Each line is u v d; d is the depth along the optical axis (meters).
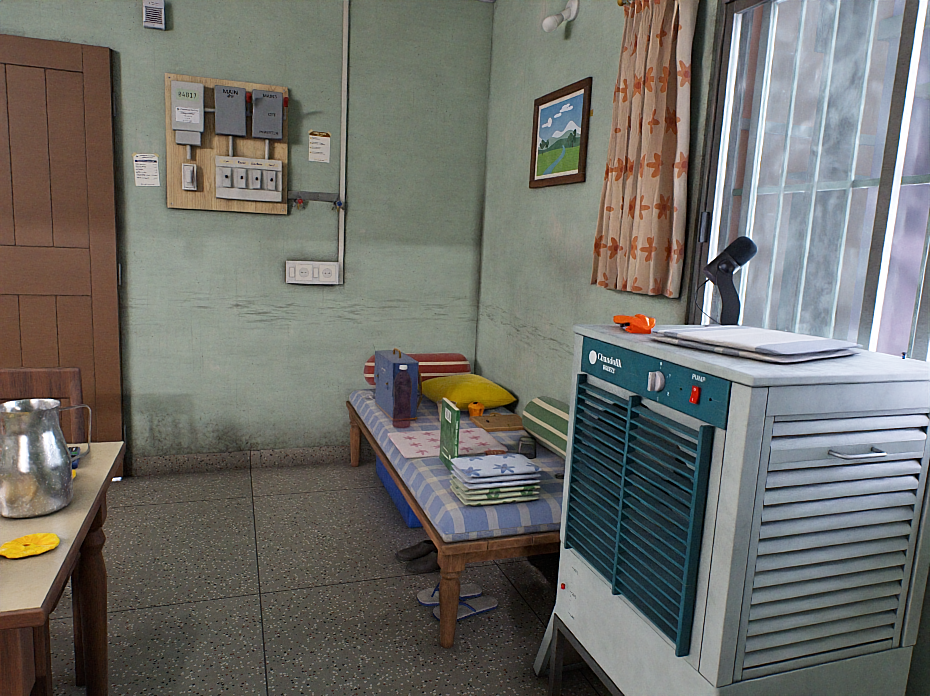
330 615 2.217
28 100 2.921
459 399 3.110
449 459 2.357
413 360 2.982
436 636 2.129
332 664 1.966
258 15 3.197
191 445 3.422
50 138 2.971
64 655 1.947
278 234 3.392
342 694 1.840
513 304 3.325
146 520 2.858
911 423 1.190
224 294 3.354
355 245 3.529
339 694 1.839
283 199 3.352
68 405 3.171
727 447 1.101
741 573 1.108
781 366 1.134
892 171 1.434
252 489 3.255
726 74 1.912
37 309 3.063
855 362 1.217
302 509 3.050
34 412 1.140
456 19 3.508
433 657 2.022
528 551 2.118
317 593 2.348
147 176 3.154
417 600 2.334
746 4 1.838
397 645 2.072
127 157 3.114
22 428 1.137
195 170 3.167
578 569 1.579
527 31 3.149
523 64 3.193
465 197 3.683
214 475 3.414
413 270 3.655
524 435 2.837
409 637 2.117
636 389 1.341
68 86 2.961
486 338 3.682
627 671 1.385
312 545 2.705
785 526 1.134
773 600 1.150
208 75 3.170
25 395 1.733
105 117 3.019
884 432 1.181
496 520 2.046
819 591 1.184
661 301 2.176
